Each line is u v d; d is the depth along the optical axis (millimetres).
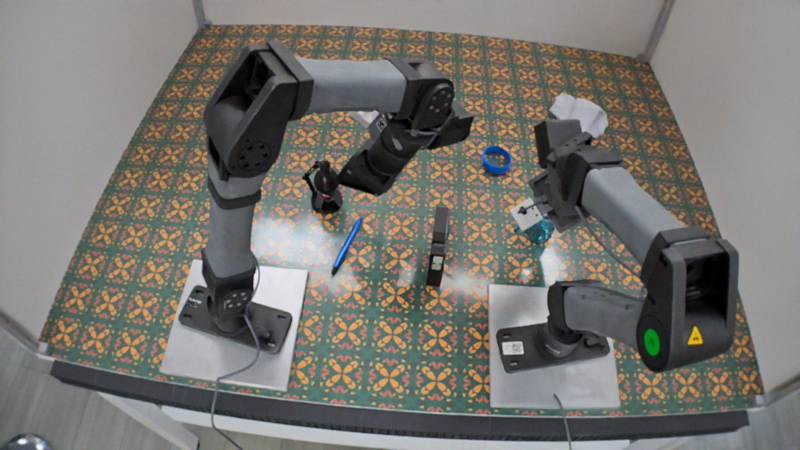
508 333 788
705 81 1018
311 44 1280
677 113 1162
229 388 734
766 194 795
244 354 758
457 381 758
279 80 465
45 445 1334
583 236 934
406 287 855
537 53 1299
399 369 767
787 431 1454
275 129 502
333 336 796
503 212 961
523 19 1280
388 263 882
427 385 753
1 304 652
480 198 979
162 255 871
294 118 519
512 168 1032
